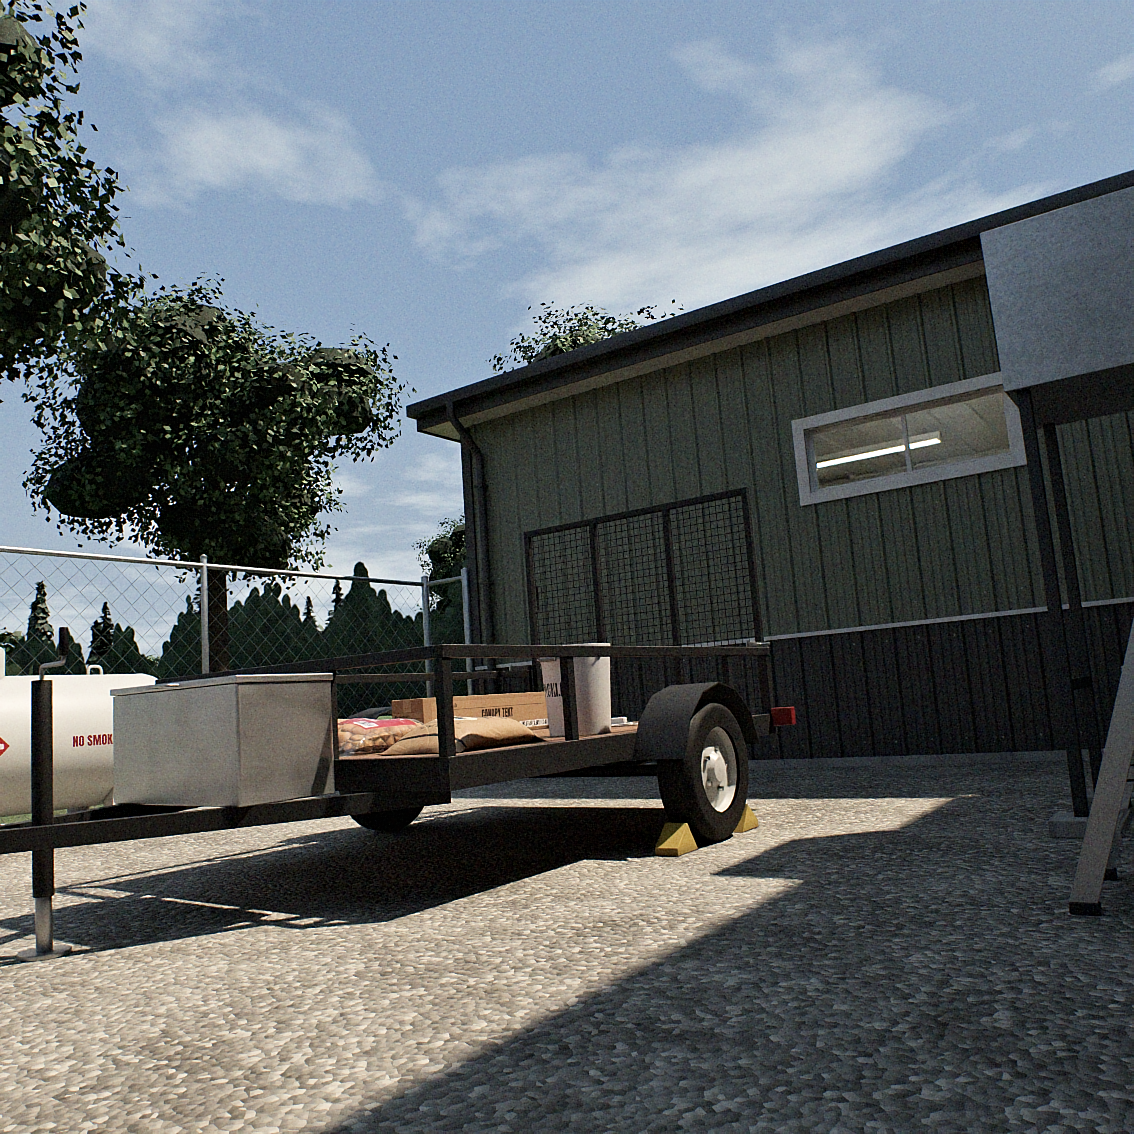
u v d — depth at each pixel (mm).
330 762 2963
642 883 2996
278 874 3641
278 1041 1730
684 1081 1430
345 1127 1344
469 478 8753
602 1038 1643
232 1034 1783
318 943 2481
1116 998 1614
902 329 6505
